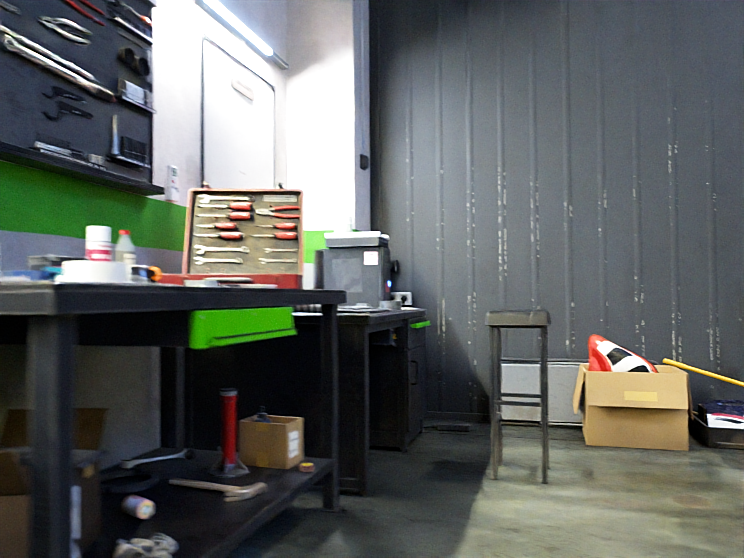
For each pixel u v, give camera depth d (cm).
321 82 400.4
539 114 397.9
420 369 355.0
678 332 372.1
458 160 411.6
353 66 394.9
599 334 384.7
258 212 255.9
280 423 236.8
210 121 310.7
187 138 293.1
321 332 261.1
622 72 384.6
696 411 368.7
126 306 116.5
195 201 257.1
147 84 260.5
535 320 269.0
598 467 293.2
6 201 194.1
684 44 375.2
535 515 229.7
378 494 255.5
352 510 236.6
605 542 204.2
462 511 234.6
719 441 328.3
